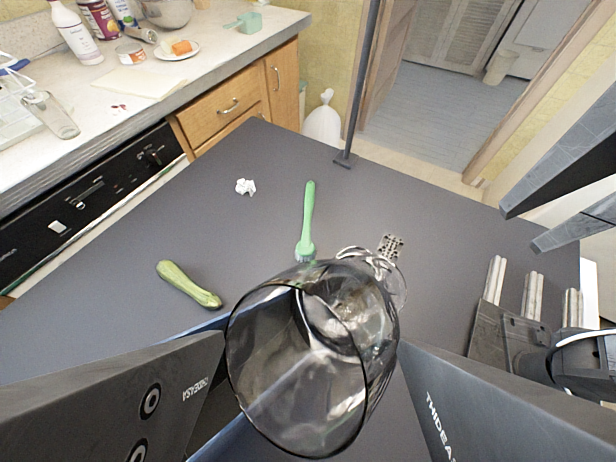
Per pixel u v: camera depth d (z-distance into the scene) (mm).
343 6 1356
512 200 110
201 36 938
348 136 635
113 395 52
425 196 630
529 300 457
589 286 494
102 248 555
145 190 765
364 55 477
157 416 67
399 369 414
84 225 651
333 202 623
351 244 553
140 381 60
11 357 432
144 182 746
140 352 71
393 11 1434
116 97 691
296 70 1187
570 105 1088
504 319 423
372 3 412
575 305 450
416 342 101
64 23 712
